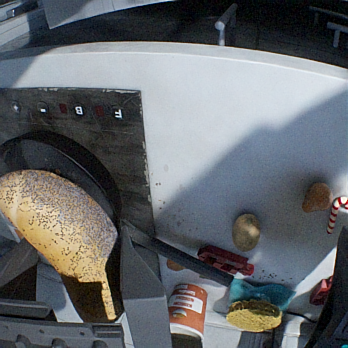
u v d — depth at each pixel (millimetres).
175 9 629
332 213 357
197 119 333
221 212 420
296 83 273
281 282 503
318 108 283
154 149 377
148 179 408
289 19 595
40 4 804
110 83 328
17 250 167
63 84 343
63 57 317
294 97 284
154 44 316
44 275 713
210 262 486
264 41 407
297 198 369
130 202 448
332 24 405
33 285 179
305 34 479
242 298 524
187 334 560
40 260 715
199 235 467
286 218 396
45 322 111
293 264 460
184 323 497
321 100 276
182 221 454
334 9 848
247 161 353
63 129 386
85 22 564
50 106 365
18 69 342
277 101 293
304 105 286
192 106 324
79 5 243
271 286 509
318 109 284
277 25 519
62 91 345
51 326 109
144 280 143
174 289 581
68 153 354
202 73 295
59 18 255
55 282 705
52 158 424
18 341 105
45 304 123
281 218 399
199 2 735
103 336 114
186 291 557
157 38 408
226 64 281
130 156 388
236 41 398
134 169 401
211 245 476
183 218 449
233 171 368
